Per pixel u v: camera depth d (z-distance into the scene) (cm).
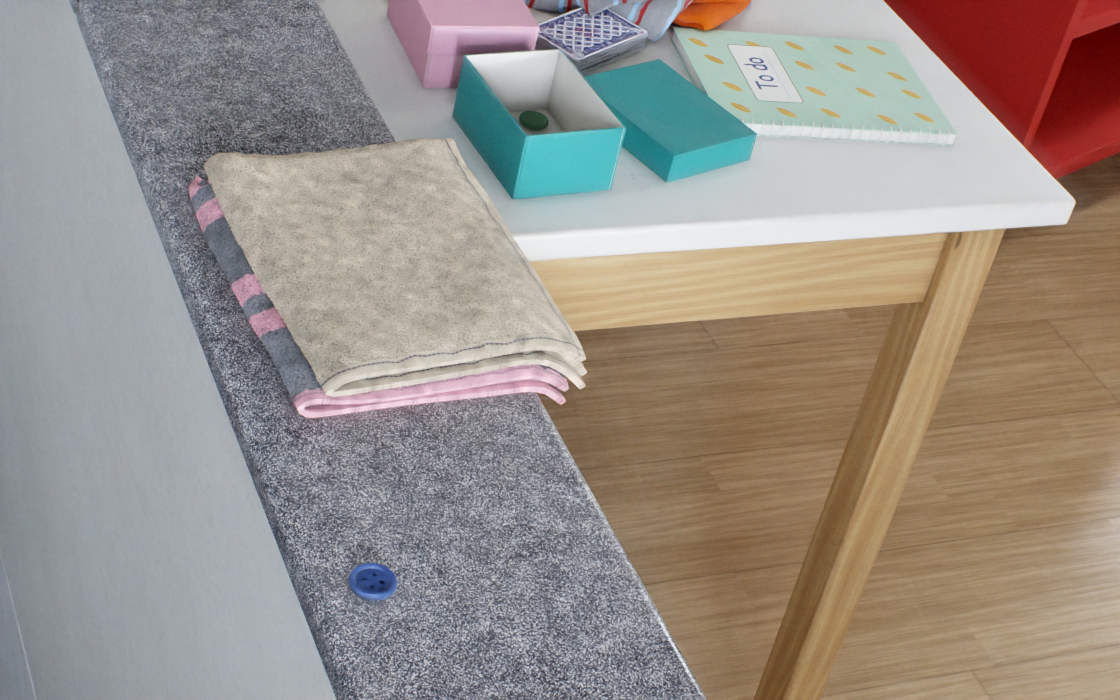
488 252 117.7
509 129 138.5
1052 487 248.8
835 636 185.3
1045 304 282.5
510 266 117.4
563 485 106.9
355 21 155.4
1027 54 267.0
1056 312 281.4
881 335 268.3
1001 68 270.7
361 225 117.4
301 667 103.8
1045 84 266.3
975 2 270.6
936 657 220.2
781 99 156.4
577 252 138.9
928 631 223.3
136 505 139.6
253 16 140.6
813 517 235.2
